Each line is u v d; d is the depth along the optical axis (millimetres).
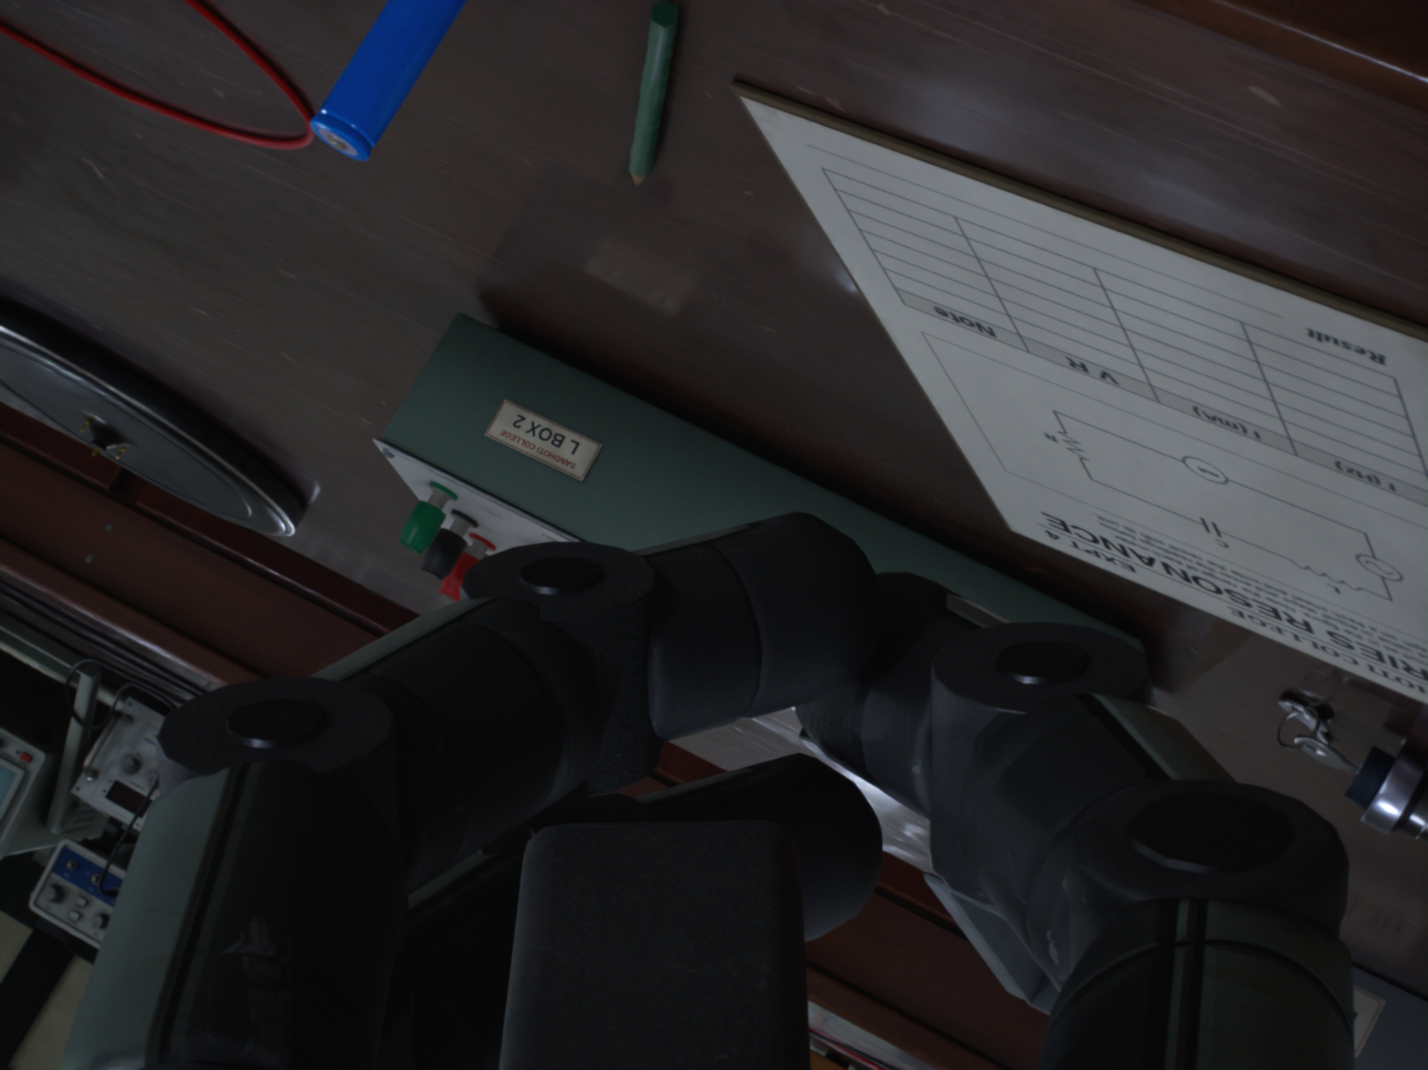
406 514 1761
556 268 1146
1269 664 1122
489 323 1271
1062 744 256
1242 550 1009
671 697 263
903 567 1185
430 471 1234
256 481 1850
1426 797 1116
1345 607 1007
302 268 1356
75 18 1183
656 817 273
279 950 207
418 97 1046
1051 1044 222
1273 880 233
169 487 2005
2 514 3354
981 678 268
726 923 157
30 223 1578
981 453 1064
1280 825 239
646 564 265
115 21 1158
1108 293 865
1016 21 744
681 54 881
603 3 877
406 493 1703
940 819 272
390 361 1430
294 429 1707
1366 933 1435
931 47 784
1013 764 258
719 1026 148
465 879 263
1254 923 227
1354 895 1379
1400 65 675
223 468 1837
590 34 905
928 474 1133
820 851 277
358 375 1494
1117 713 260
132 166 1351
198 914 210
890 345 1020
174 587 3277
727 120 909
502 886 262
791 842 166
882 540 1190
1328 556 970
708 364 1154
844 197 907
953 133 828
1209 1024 214
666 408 1244
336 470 1752
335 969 209
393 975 249
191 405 1809
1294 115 711
